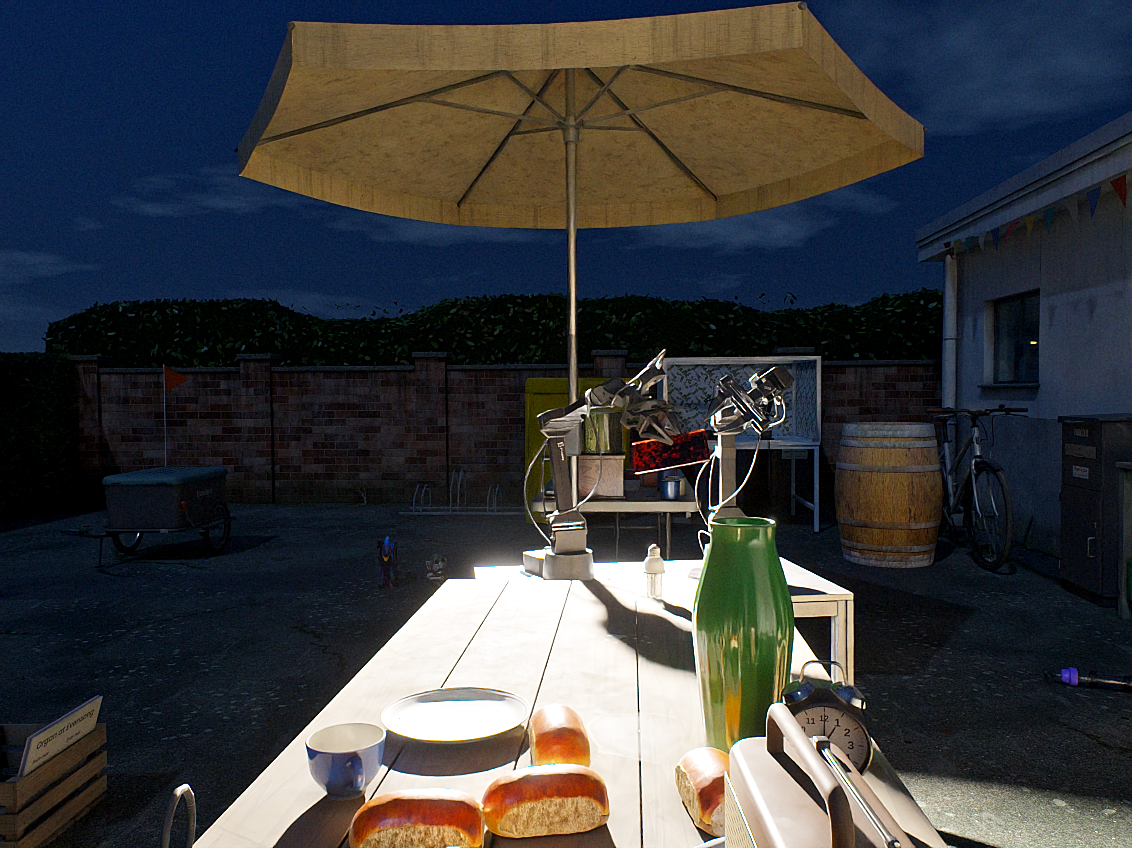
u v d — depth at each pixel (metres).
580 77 3.468
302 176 3.671
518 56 2.241
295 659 4.018
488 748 1.134
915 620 4.602
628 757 1.102
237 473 9.719
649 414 2.024
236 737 3.122
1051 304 6.316
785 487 8.516
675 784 1.027
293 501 9.686
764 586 1.036
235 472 9.721
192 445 9.744
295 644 4.256
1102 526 4.819
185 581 5.714
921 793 2.651
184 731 3.185
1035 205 6.092
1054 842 2.372
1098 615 4.694
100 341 10.313
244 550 6.809
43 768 2.380
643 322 9.806
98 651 4.189
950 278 7.983
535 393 7.890
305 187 3.684
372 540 7.202
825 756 0.717
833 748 0.741
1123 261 5.411
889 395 9.186
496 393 9.481
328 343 10.092
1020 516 6.830
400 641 1.620
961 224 7.382
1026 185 6.158
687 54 2.213
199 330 10.240
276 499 9.699
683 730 1.188
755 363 8.252
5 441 8.649
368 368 9.545
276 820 0.952
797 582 2.330
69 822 2.505
